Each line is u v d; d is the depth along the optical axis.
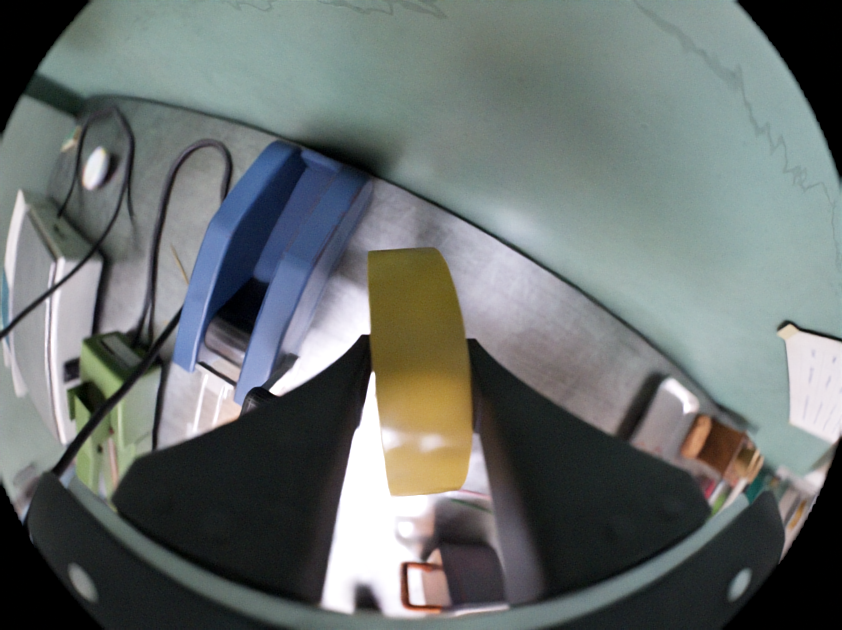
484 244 0.262
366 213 0.250
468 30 0.064
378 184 0.249
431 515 0.285
